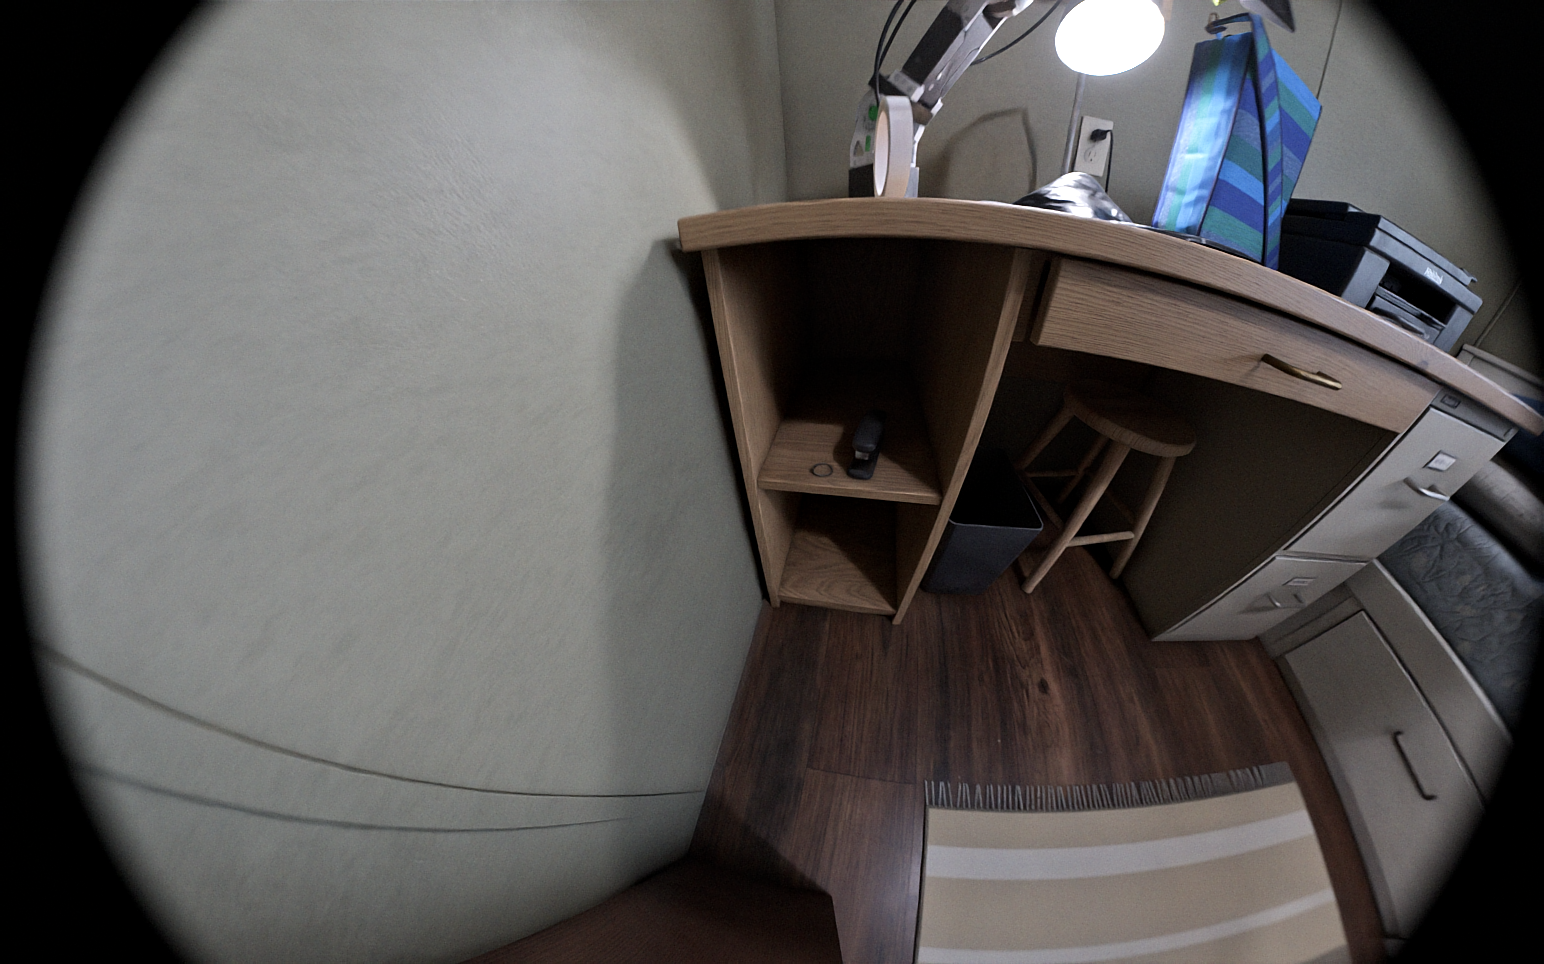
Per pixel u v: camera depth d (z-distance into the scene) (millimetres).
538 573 175
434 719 105
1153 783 348
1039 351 671
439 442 113
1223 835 235
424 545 109
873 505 895
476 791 116
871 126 289
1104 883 262
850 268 677
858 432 445
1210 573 423
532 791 154
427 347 100
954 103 411
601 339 205
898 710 552
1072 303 211
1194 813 282
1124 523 694
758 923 228
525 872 133
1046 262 452
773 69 400
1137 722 434
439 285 98
